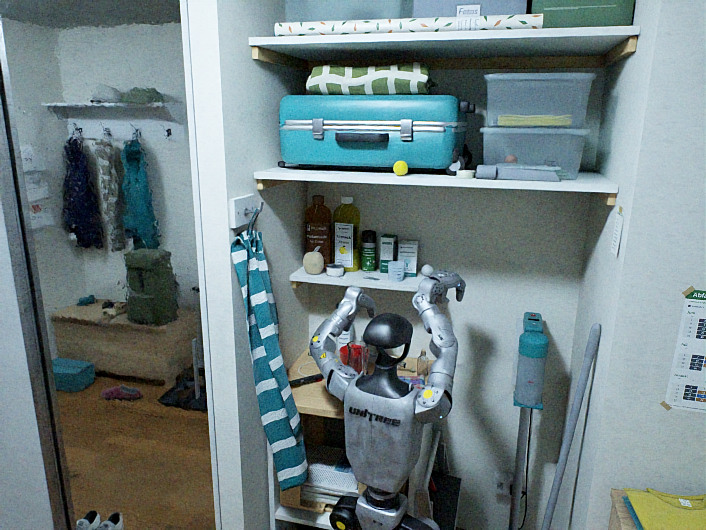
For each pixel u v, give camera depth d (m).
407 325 1.438
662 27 1.132
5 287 1.818
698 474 1.345
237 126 1.519
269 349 1.622
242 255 1.557
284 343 1.991
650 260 1.251
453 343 1.522
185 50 1.428
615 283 1.337
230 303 1.575
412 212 2.008
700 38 1.120
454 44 1.493
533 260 1.937
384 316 1.426
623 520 1.284
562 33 1.331
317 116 1.606
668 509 1.267
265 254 1.768
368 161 1.604
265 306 1.610
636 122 1.254
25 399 1.925
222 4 1.392
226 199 1.495
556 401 2.045
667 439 1.344
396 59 1.869
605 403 1.362
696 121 1.158
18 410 1.948
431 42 1.459
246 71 1.545
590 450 1.480
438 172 1.674
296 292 2.069
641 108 1.216
